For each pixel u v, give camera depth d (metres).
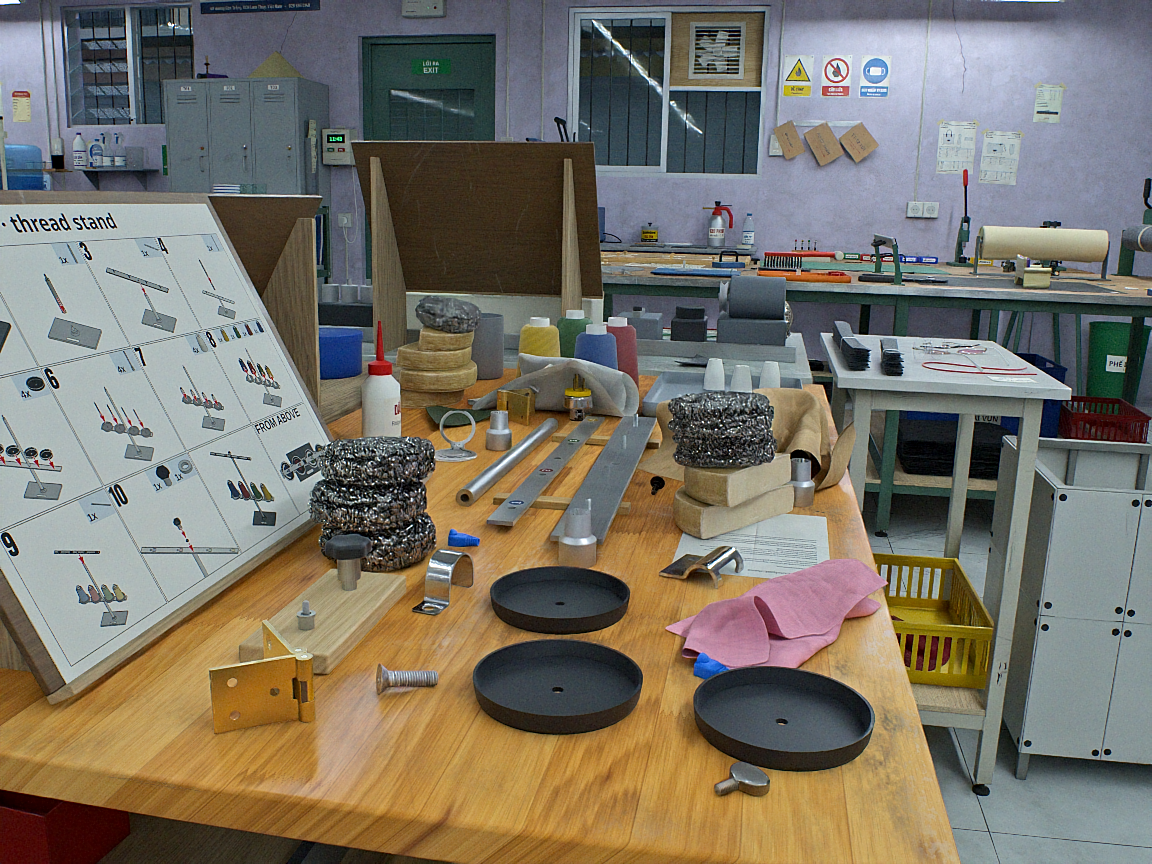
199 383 0.807
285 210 1.234
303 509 0.870
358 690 0.595
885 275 3.441
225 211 1.096
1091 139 5.644
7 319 0.640
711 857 0.449
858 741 0.523
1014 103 5.681
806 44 5.825
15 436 0.606
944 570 2.308
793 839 0.461
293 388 0.941
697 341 1.930
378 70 6.426
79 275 0.724
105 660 0.585
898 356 1.800
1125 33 5.491
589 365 1.378
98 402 0.688
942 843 0.458
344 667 0.623
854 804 0.489
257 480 0.825
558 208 1.825
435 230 1.901
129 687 0.589
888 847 0.455
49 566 0.589
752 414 0.873
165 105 6.162
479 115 6.368
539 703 0.578
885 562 2.328
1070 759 2.032
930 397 1.764
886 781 0.509
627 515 0.943
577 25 6.077
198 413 0.789
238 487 0.797
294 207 1.253
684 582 0.778
